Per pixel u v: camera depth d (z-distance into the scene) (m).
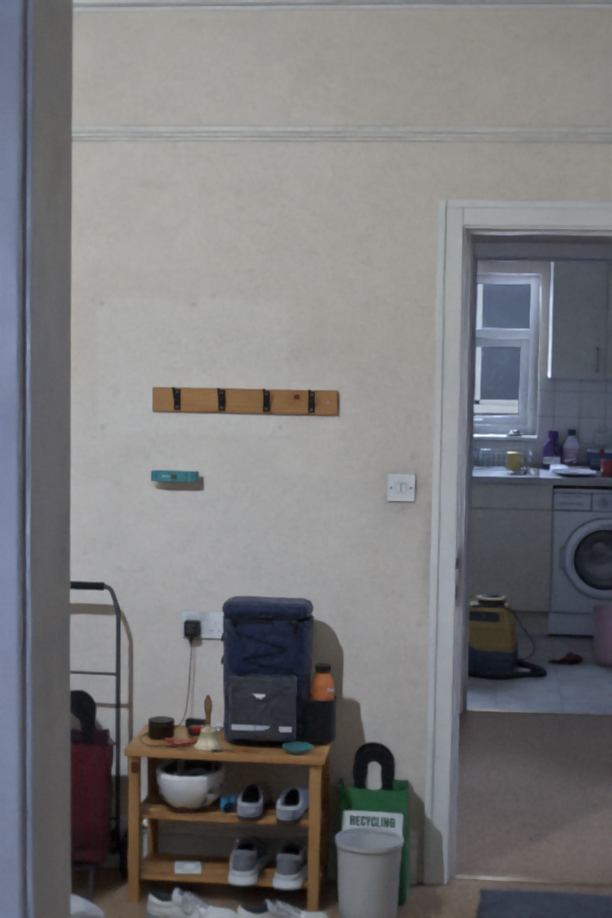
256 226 4.888
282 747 4.770
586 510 8.860
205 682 5.025
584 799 5.894
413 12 4.779
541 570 8.887
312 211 4.864
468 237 4.862
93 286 4.963
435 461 4.861
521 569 8.899
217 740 4.757
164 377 4.960
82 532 5.032
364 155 4.831
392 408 4.884
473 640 7.976
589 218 4.754
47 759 1.332
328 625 4.963
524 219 4.777
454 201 4.790
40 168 1.268
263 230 4.886
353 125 4.802
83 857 4.776
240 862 4.719
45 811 1.329
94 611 5.049
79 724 5.086
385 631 4.944
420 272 4.840
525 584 8.904
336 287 4.874
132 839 4.757
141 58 4.887
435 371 4.839
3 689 1.272
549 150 4.765
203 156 4.889
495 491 8.881
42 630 1.308
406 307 4.854
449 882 4.985
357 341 4.880
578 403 9.352
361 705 4.972
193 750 4.721
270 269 4.894
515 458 9.007
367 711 4.971
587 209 4.753
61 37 1.318
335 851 4.998
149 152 4.908
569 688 7.696
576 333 9.011
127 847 4.923
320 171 4.851
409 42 4.788
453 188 4.808
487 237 6.997
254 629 4.745
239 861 4.720
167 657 5.033
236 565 4.982
